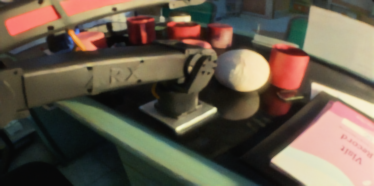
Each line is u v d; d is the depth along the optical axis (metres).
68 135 1.120
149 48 0.277
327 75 0.490
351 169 0.242
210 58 0.299
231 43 0.658
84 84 0.224
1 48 0.148
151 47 0.283
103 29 0.728
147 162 0.344
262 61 0.380
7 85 0.169
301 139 0.301
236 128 0.358
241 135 0.345
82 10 0.168
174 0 0.216
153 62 0.260
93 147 1.303
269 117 0.373
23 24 0.146
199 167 0.313
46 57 0.214
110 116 0.415
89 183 1.108
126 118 0.407
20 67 0.171
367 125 0.306
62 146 1.134
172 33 0.549
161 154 0.337
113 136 0.378
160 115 0.382
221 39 0.602
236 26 3.126
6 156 0.682
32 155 1.172
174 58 0.276
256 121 0.367
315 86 0.444
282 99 0.412
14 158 1.158
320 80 0.468
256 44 0.654
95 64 0.215
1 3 0.447
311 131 0.311
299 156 0.276
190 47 0.288
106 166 1.191
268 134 0.341
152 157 0.336
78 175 1.151
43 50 0.730
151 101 0.429
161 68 0.275
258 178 0.279
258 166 0.286
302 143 0.294
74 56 0.221
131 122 0.398
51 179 0.648
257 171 0.289
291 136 0.323
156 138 0.364
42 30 0.160
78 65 0.206
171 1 0.215
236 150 0.322
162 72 0.280
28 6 0.137
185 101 0.347
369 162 0.243
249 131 0.350
